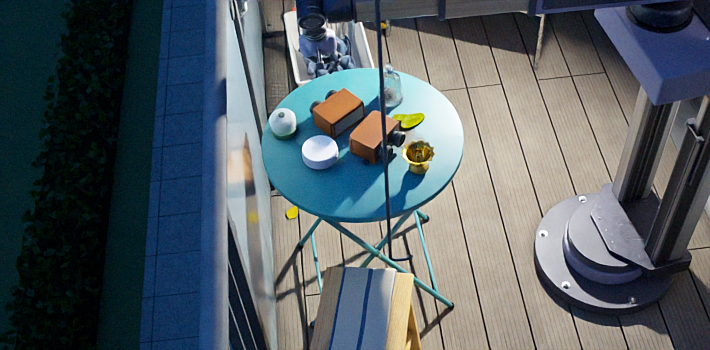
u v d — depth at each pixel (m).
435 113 2.386
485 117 3.312
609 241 2.713
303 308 2.823
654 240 2.595
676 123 3.218
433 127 2.353
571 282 2.753
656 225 2.558
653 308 2.720
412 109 2.403
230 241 1.846
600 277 2.719
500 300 2.785
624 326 2.687
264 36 3.710
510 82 3.424
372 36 3.665
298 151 2.334
